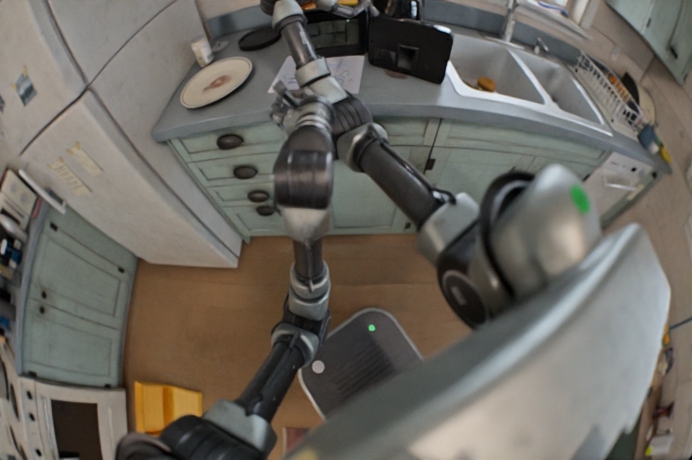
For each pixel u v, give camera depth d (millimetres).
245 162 823
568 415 70
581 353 83
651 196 763
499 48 795
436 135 723
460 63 901
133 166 565
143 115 579
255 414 272
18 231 417
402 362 914
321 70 455
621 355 74
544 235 145
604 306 91
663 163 539
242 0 766
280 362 382
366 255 1388
